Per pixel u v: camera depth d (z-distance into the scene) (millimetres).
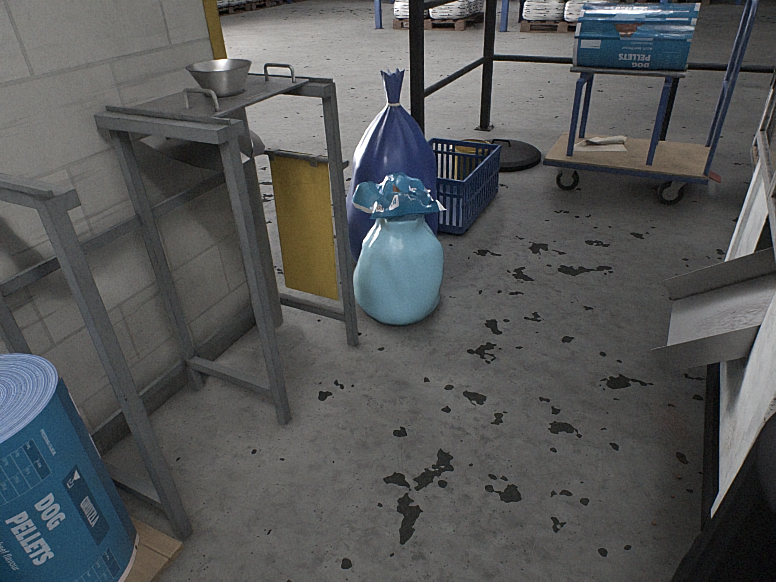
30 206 904
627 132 3867
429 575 1241
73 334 1406
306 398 1741
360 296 2049
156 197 1546
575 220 2728
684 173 2685
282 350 1952
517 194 3030
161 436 1631
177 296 1699
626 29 2585
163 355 1700
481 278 2305
